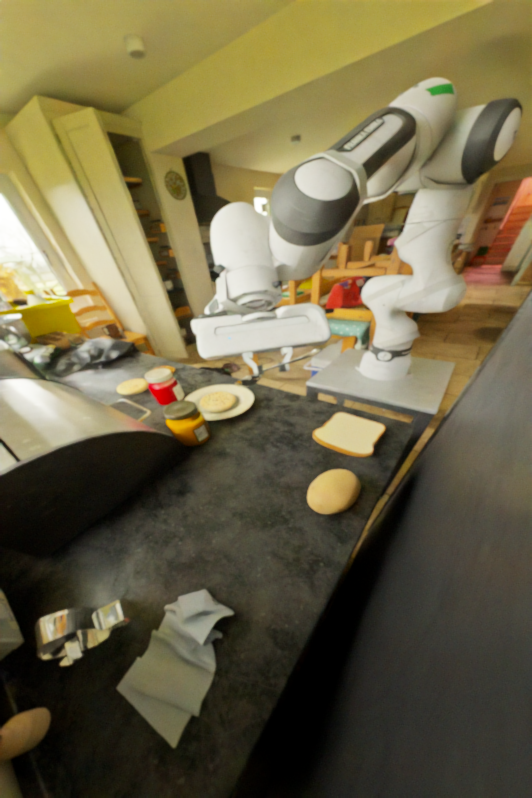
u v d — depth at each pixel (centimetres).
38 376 70.5
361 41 108.9
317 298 151.8
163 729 20.9
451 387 197.4
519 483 12.1
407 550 25.7
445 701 9.3
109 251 201.1
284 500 38.1
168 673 23.4
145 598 28.9
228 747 19.9
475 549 12.9
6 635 23.1
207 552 32.7
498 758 6.4
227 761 19.4
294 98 138.7
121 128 176.7
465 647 9.8
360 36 108.2
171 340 258.3
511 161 449.6
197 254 261.1
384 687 14.7
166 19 113.9
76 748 20.5
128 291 224.3
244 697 22.0
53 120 150.7
